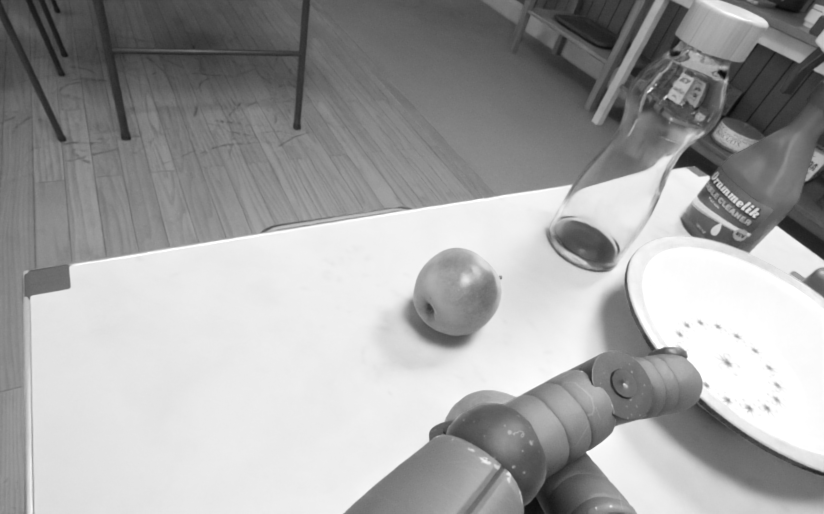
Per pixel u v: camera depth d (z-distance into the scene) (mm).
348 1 3126
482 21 3496
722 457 327
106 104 1704
